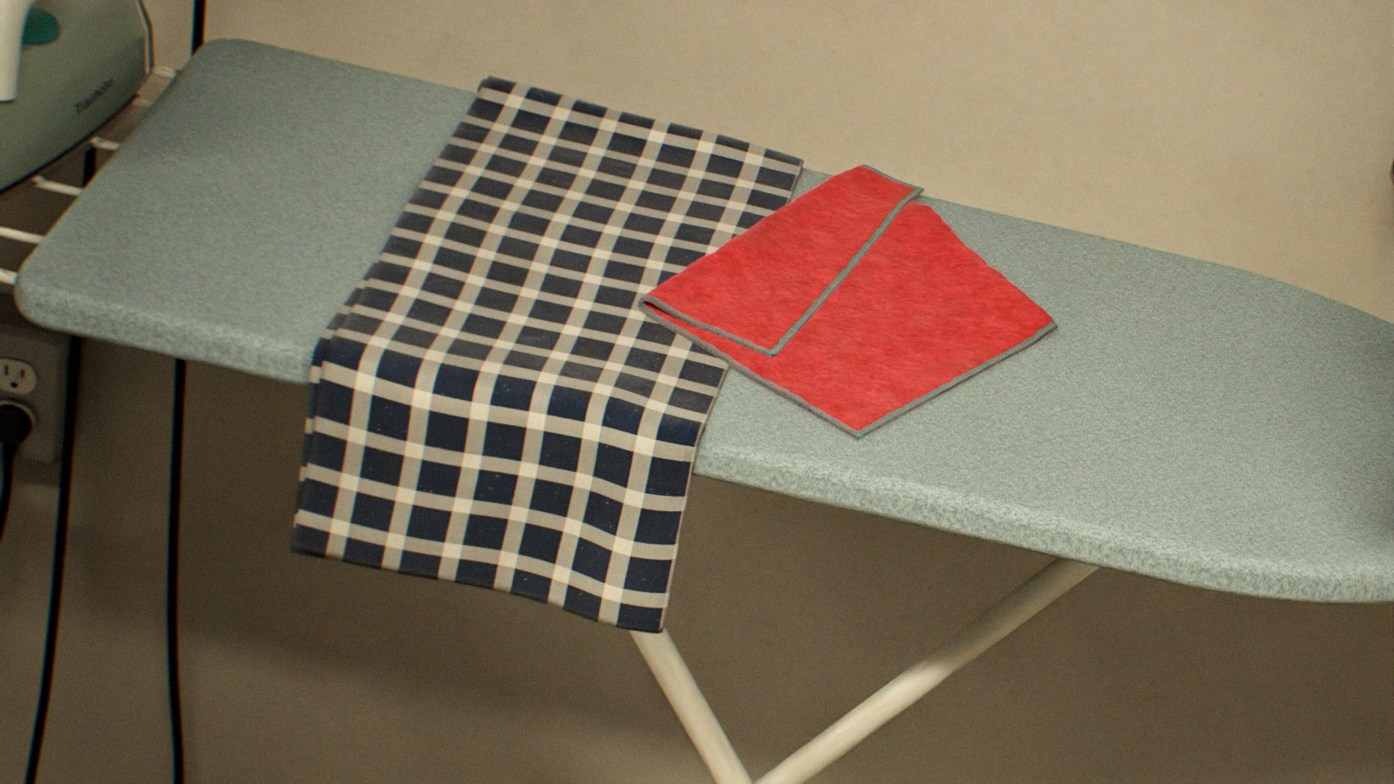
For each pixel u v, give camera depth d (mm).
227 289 1804
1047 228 2094
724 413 1805
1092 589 2396
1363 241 2219
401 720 2520
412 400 1764
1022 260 2047
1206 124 2181
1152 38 2150
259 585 2461
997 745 2483
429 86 2077
